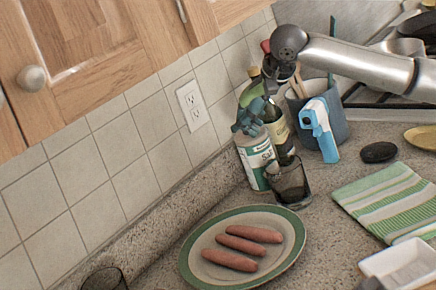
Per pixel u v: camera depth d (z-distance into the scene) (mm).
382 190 1074
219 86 1332
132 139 1140
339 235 1002
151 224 1135
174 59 820
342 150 1305
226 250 1073
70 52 706
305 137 1354
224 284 958
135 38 778
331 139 1252
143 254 1114
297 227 1040
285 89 1507
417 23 1861
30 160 984
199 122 1268
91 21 728
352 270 903
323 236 1016
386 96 1458
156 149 1181
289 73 993
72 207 1031
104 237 1071
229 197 1279
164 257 1134
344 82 1572
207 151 1283
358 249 948
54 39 692
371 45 1591
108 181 1090
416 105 1333
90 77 717
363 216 1011
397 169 1114
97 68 726
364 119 1421
